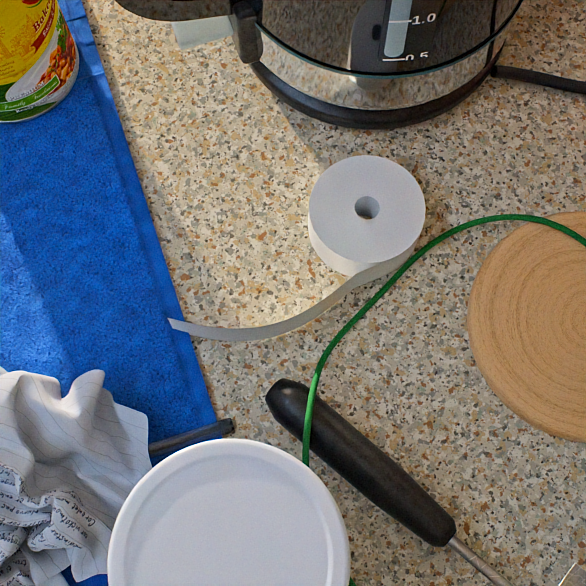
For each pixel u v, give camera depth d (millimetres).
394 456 444
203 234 480
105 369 453
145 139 497
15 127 494
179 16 437
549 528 434
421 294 470
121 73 510
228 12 447
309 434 422
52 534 395
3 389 401
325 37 419
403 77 439
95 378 420
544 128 499
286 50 443
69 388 450
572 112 502
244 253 477
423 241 479
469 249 477
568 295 461
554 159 493
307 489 328
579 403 444
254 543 323
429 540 417
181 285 471
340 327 464
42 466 423
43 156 489
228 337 455
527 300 460
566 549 431
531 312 458
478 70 472
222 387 455
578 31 518
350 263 454
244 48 467
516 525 434
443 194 487
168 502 328
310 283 471
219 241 479
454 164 492
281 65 462
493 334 455
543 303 460
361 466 421
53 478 424
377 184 461
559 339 454
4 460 393
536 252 468
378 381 456
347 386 455
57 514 394
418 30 406
